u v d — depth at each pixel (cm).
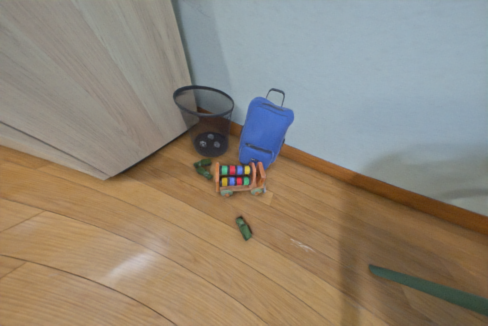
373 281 49.7
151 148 59.3
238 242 47.0
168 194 52.9
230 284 40.2
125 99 44.4
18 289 36.6
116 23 38.7
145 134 54.2
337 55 44.0
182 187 55.8
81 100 37.7
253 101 48.6
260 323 37.5
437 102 45.5
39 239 41.3
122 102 44.1
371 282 49.3
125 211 47.0
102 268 38.7
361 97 48.9
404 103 47.2
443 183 62.2
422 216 73.2
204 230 47.2
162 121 58.7
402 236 63.4
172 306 36.3
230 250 45.1
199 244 44.5
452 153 53.7
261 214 55.2
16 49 30.9
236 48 52.7
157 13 45.4
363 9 38.3
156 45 47.1
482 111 45.3
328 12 39.9
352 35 40.9
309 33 43.1
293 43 45.6
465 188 61.3
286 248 49.1
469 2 35.8
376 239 59.6
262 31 46.7
